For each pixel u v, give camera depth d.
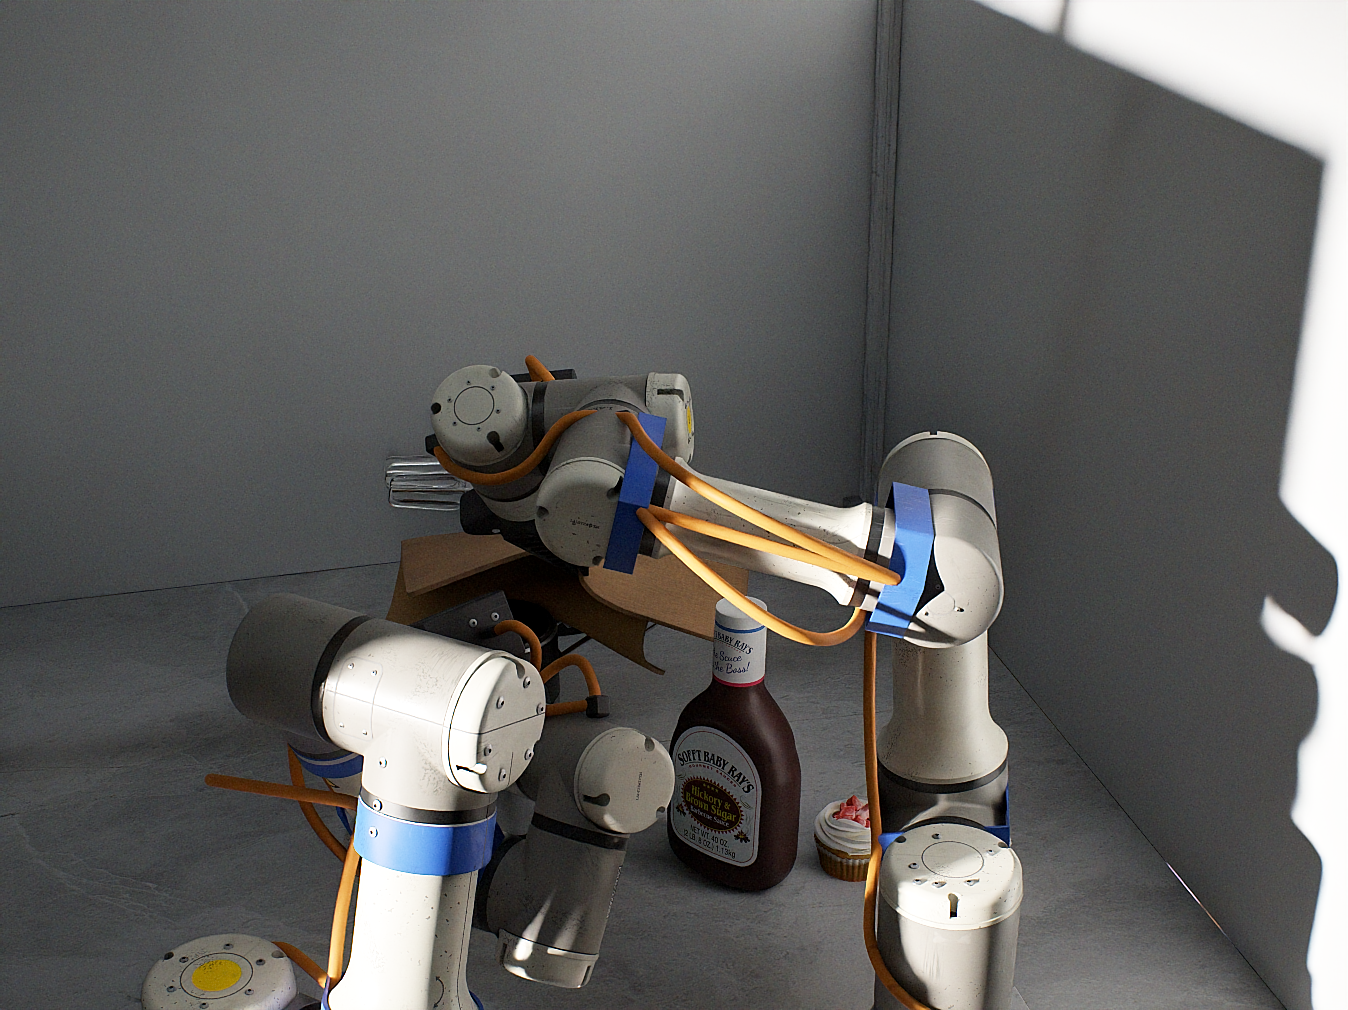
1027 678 1.783
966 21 1.750
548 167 1.905
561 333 1.983
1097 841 1.567
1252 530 1.348
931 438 1.224
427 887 1.002
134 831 1.591
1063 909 1.485
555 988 1.404
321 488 1.990
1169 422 1.453
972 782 1.253
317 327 1.916
